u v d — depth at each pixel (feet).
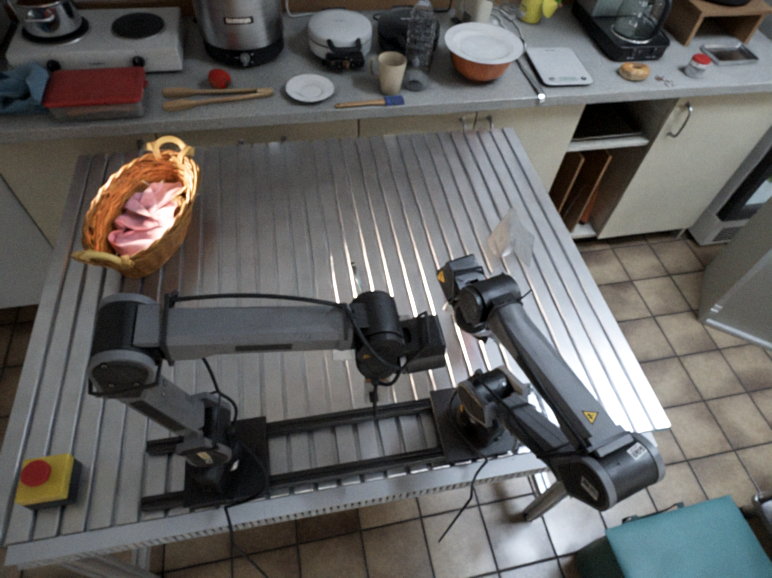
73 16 4.748
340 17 5.244
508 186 4.508
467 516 5.529
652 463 1.829
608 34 5.742
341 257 3.889
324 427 3.071
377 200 4.289
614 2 5.871
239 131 4.952
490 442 2.919
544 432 2.274
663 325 7.246
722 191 7.551
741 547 4.539
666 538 4.541
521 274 3.910
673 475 5.955
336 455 3.025
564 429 1.999
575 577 5.245
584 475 1.853
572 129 5.831
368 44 5.293
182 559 5.101
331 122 5.087
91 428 2.982
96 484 2.800
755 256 6.361
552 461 2.167
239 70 5.133
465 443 2.993
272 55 5.194
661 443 6.182
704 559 4.457
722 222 7.699
